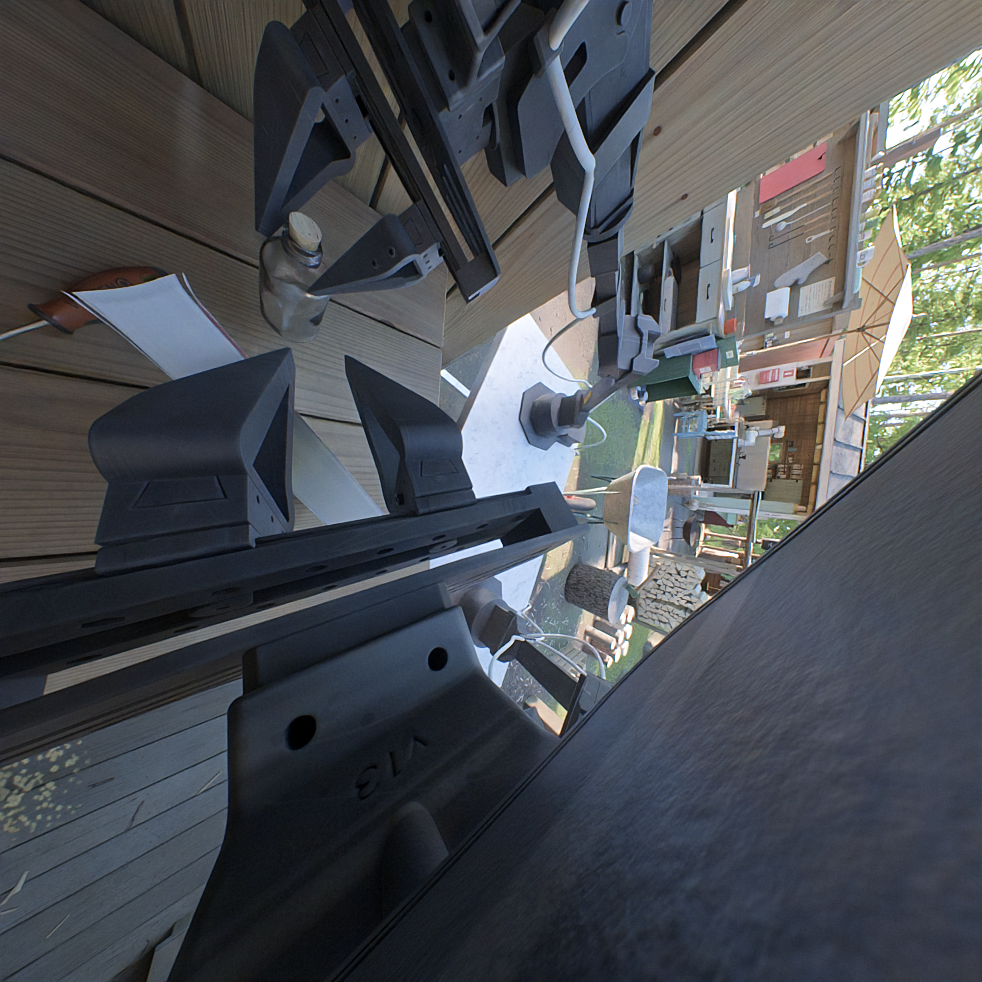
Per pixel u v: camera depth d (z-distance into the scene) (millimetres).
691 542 4835
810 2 138
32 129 141
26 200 142
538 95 116
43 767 572
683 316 2567
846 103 174
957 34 142
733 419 4368
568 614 2336
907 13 137
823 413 5942
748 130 194
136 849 679
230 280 205
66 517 161
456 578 52
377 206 275
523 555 68
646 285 2567
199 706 754
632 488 1512
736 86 172
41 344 150
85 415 163
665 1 142
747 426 6082
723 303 2095
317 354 251
